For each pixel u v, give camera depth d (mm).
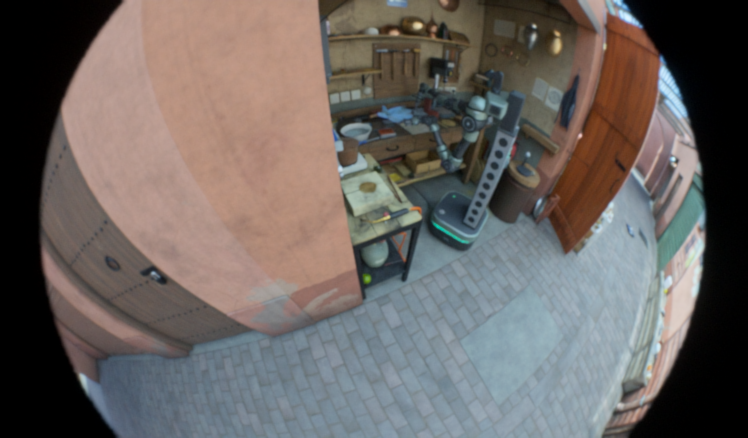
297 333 1404
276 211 616
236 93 330
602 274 1440
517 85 1515
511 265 1707
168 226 436
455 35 1344
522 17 924
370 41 1330
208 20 171
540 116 1447
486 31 1420
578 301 1329
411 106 1964
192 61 219
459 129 1694
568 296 1394
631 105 462
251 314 982
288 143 482
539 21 798
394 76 1616
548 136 1459
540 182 1761
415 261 1800
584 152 1293
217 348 1235
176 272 558
